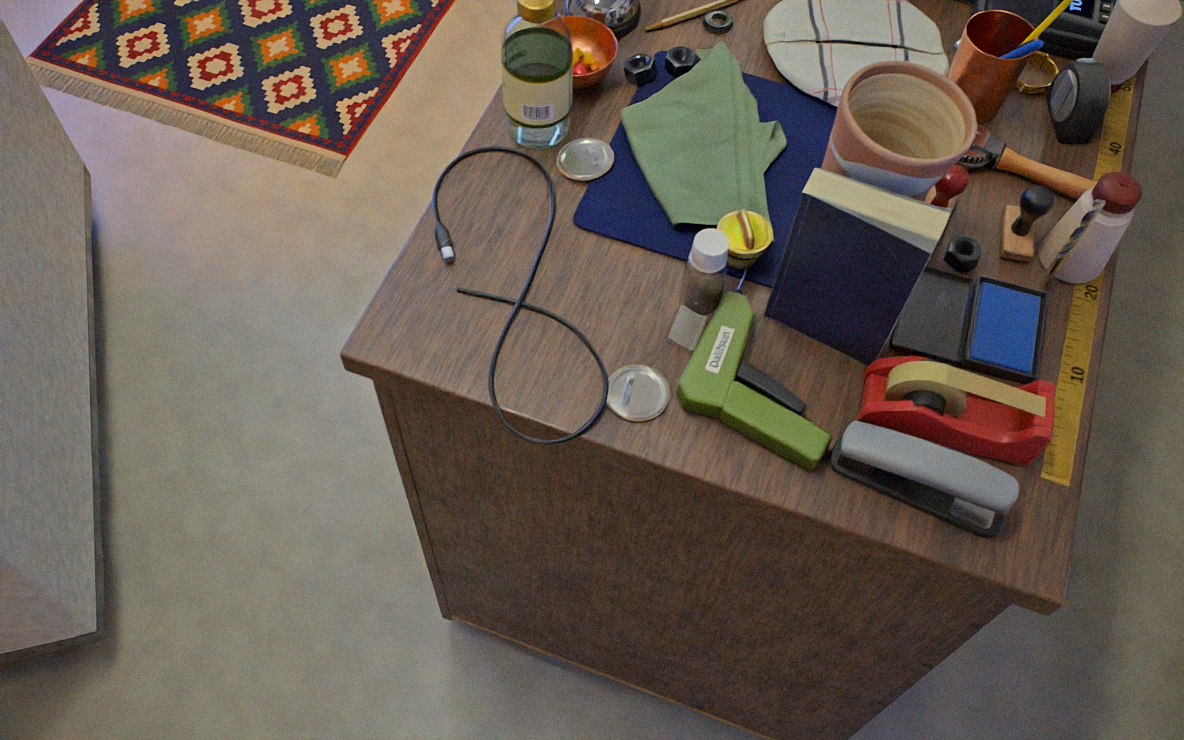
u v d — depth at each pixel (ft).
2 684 5.477
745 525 3.232
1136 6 3.458
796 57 3.715
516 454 3.416
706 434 3.010
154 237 6.985
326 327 6.656
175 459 6.161
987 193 3.500
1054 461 2.991
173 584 5.775
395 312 3.197
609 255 3.328
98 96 7.615
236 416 6.316
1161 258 7.109
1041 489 2.948
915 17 3.851
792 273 2.999
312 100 7.641
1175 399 6.543
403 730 5.410
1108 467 6.289
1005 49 3.594
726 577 3.635
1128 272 7.041
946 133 2.893
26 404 4.905
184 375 6.452
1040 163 3.492
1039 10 3.753
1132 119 3.691
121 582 5.773
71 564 5.041
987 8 3.826
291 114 7.565
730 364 3.036
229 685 5.504
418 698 5.495
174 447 6.200
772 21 3.811
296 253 6.947
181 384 6.419
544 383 3.083
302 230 7.046
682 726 5.456
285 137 7.451
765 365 3.134
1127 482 6.241
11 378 4.792
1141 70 3.818
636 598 4.154
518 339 3.159
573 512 3.650
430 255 3.310
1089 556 5.995
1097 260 3.221
